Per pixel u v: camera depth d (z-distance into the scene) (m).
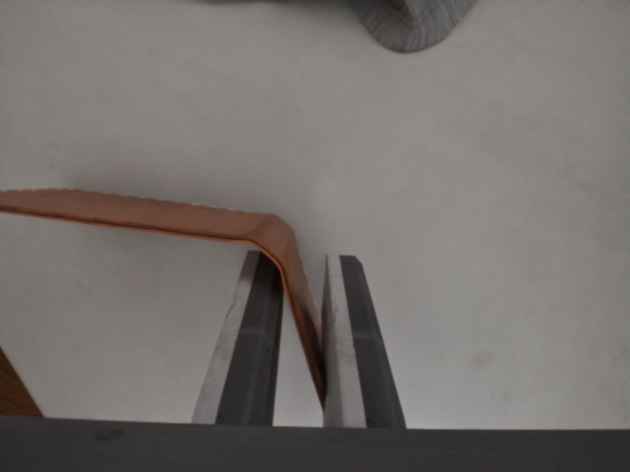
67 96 0.124
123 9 0.122
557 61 0.131
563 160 0.135
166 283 0.132
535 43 0.130
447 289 0.138
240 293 0.079
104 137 0.126
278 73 0.127
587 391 0.146
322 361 0.095
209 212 0.109
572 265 0.139
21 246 0.129
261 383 0.058
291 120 0.129
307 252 0.134
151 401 0.137
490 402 0.144
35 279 0.130
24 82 0.123
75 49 0.122
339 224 0.133
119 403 0.136
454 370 0.142
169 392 0.137
